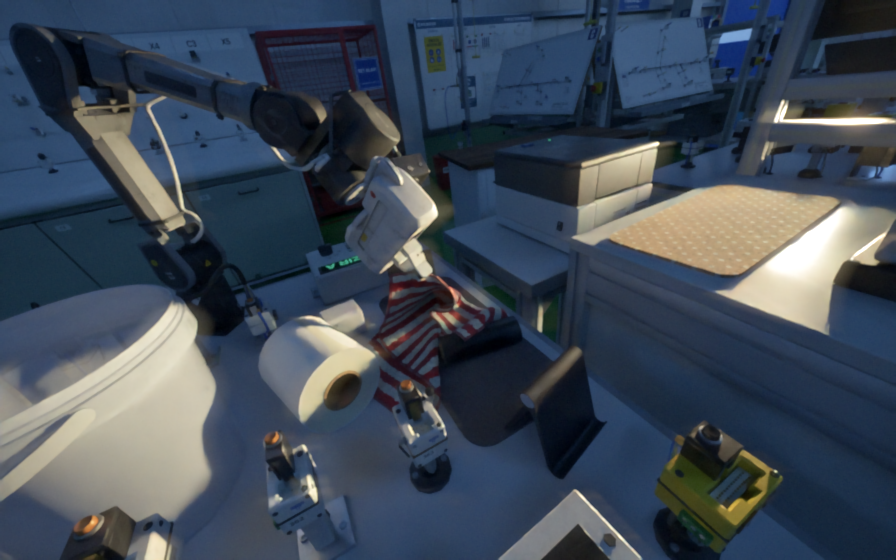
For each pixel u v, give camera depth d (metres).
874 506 0.299
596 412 0.351
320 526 0.256
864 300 0.308
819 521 0.342
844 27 0.691
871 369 0.261
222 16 3.544
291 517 0.225
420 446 0.261
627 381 0.516
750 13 7.366
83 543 0.175
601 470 0.300
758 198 0.532
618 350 0.512
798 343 0.297
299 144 0.377
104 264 1.736
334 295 0.598
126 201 0.467
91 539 0.176
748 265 0.373
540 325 0.676
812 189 0.547
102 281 1.782
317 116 0.400
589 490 0.287
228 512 0.308
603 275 0.477
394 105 4.554
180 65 0.386
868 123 0.624
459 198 2.244
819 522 0.343
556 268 0.621
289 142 0.377
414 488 0.306
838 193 0.521
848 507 0.316
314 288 0.661
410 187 0.344
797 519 0.361
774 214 0.476
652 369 0.466
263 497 0.316
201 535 0.294
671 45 2.715
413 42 4.511
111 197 1.565
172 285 0.516
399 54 4.027
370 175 0.365
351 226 0.443
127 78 0.377
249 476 0.336
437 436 0.266
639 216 0.539
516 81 3.224
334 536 0.272
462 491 0.299
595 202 0.611
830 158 0.976
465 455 0.328
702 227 0.468
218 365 0.495
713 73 6.614
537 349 0.437
